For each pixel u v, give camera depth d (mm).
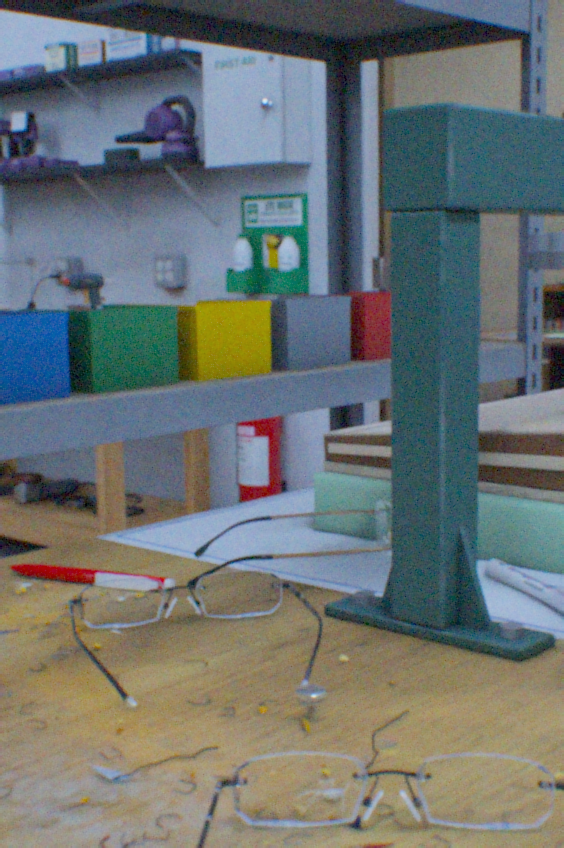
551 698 652
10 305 5102
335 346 1359
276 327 1308
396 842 496
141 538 1032
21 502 4446
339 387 1330
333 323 1353
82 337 1110
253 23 1637
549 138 776
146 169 4243
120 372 1131
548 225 7190
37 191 4888
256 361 1266
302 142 3887
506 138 739
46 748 597
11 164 4683
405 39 1715
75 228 4760
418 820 500
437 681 681
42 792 548
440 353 720
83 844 499
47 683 688
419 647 740
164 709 645
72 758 584
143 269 4530
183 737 608
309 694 618
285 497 1196
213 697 662
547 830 504
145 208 4482
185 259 4372
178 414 1155
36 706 653
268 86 3819
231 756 584
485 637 731
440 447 728
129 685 682
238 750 591
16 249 5027
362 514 1013
